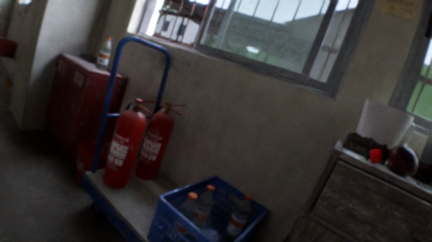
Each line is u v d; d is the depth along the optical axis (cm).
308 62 102.7
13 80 192.2
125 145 100.0
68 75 148.5
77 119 138.8
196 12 970.1
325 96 97.9
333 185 49.5
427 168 51.4
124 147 100.1
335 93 95.6
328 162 52.0
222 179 111.4
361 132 68.0
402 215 41.4
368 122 66.2
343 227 47.8
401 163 45.4
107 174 103.6
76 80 141.2
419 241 36.3
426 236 38.0
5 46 291.0
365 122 67.1
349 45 96.2
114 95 154.0
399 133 61.5
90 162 128.7
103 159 130.7
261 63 115.2
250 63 118.5
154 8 169.2
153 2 166.2
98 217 108.4
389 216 42.8
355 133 59.5
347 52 93.1
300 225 53.0
